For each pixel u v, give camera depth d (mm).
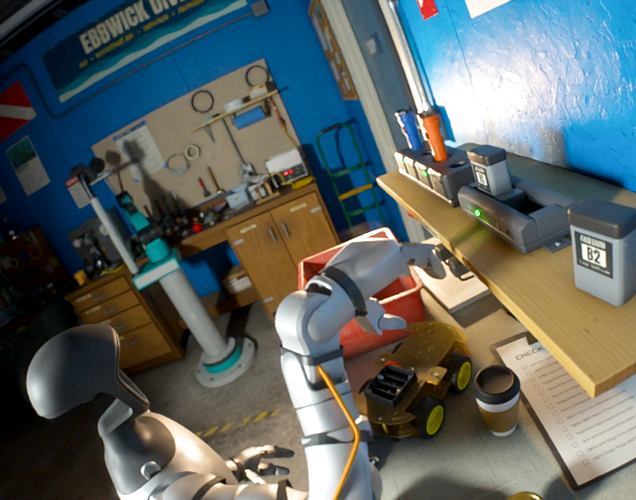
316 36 2656
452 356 603
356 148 2687
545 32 499
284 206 2532
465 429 537
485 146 549
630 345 267
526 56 579
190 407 2365
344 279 377
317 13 2220
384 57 1639
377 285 388
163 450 445
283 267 2698
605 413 439
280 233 2602
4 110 2610
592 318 314
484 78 760
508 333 673
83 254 2973
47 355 377
